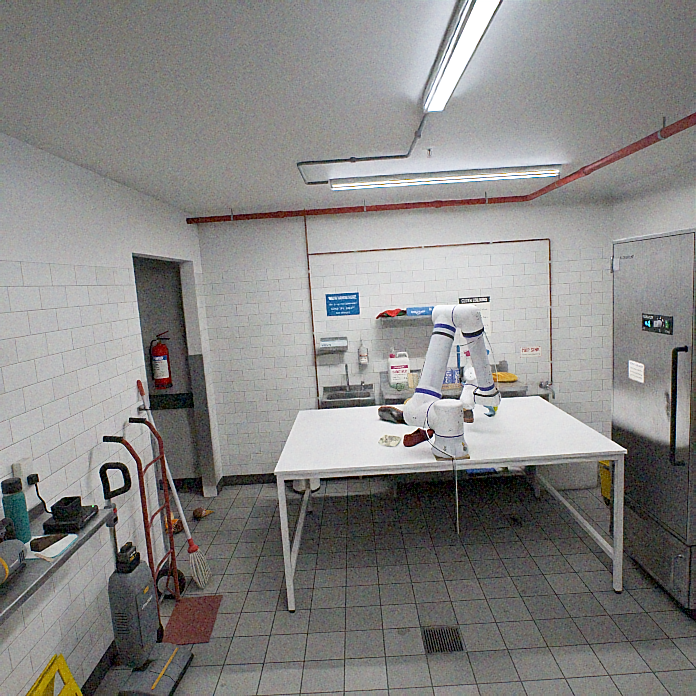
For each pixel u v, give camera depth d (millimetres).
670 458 2396
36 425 2042
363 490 4435
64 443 2230
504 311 4512
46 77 1488
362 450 2946
